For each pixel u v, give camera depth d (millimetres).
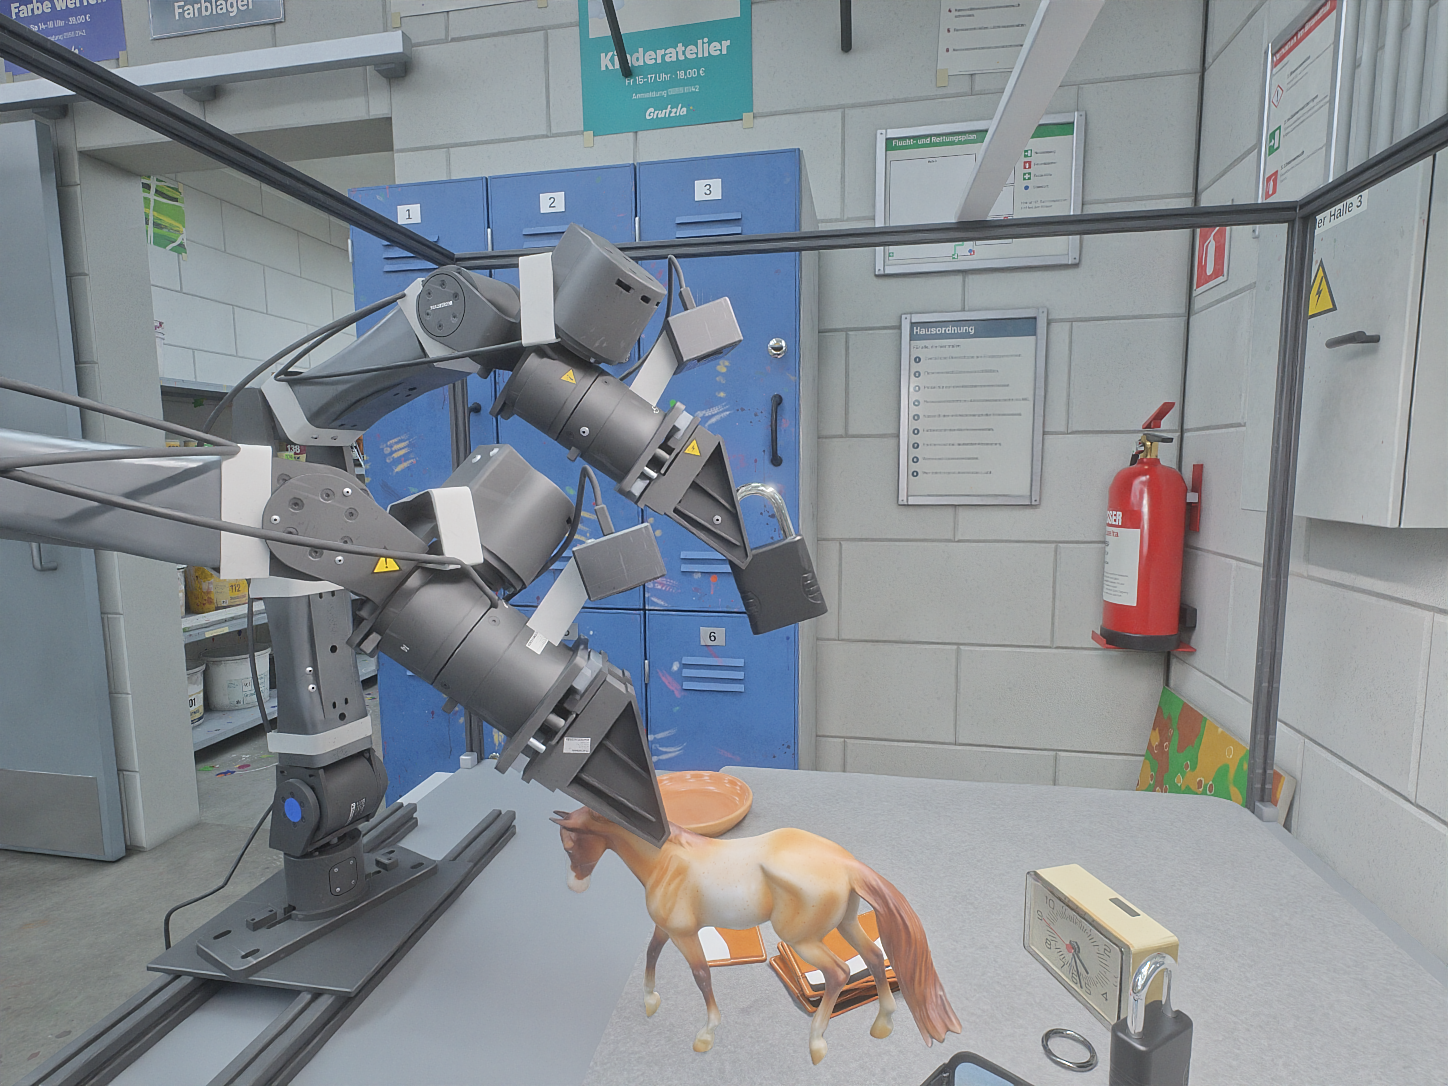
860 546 1799
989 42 1622
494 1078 537
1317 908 727
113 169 2206
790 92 1715
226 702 3349
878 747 1845
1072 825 897
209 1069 547
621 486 489
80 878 2185
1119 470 1669
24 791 2288
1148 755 1677
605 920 723
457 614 403
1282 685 1229
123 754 2308
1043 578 1726
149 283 2321
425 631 397
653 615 1435
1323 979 627
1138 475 1525
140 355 2295
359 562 367
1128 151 1596
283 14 1929
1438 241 794
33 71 513
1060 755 1763
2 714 2273
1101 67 1588
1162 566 1515
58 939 1901
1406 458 861
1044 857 825
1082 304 1646
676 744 1455
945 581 1770
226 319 3655
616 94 1790
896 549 1783
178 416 3408
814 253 1606
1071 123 1605
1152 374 1635
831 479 1795
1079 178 1607
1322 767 1119
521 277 490
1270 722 913
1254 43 1347
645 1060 548
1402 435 820
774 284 1322
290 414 591
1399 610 962
